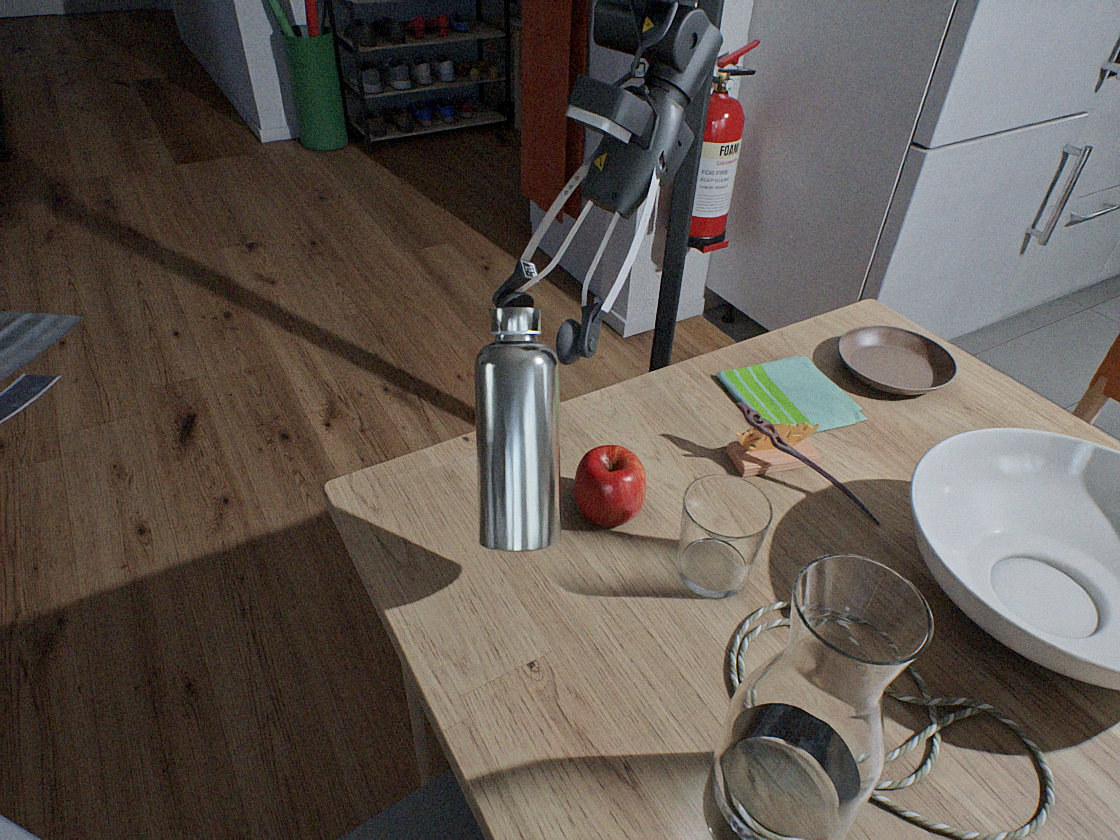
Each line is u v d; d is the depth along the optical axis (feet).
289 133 11.884
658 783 1.922
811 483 2.781
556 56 7.371
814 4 5.942
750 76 6.718
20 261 8.710
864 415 3.099
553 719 2.044
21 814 4.136
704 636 2.261
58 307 7.999
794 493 2.738
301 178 10.782
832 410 3.094
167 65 14.665
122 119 12.335
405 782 4.317
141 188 10.338
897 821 1.872
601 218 7.969
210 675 4.793
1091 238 7.844
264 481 6.123
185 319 7.903
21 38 15.694
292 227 9.600
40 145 11.370
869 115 5.811
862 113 5.858
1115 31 5.819
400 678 4.814
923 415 3.111
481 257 9.153
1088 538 2.486
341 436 6.571
